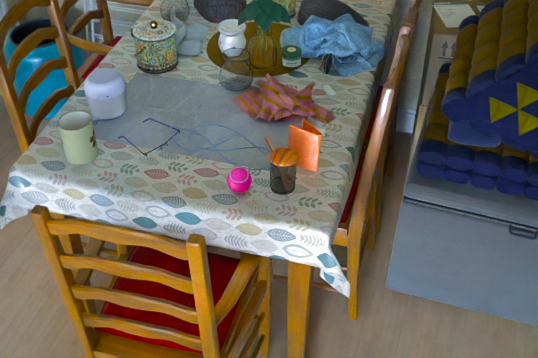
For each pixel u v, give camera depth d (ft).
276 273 8.794
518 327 8.182
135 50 7.933
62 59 8.114
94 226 4.745
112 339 6.251
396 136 10.972
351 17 8.209
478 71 6.720
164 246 4.748
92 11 9.735
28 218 9.448
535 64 6.207
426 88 8.908
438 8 8.830
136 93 7.271
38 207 4.894
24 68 10.470
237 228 5.977
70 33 9.266
